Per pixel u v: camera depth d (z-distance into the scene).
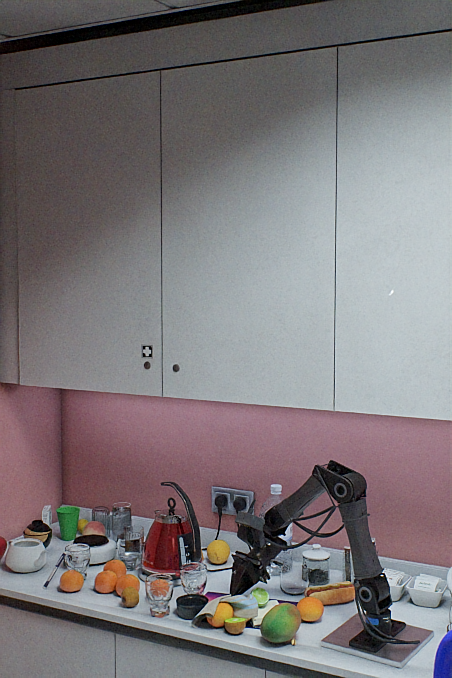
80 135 2.606
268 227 2.323
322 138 2.231
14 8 2.332
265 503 2.754
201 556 2.520
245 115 2.333
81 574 2.473
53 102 2.647
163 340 2.511
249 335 2.373
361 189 2.189
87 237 2.619
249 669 2.128
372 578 2.105
